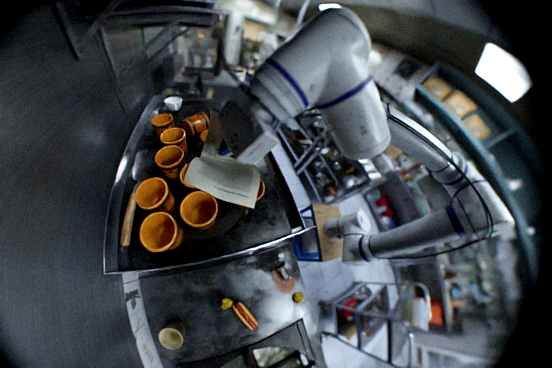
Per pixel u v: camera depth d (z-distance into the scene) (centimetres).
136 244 24.6
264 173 47.8
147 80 48.9
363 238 48.9
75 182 15.5
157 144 41.0
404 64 77.5
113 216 23.4
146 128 43.4
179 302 33.7
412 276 115.8
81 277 12.0
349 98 10.8
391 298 108.4
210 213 34.3
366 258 43.9
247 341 31.6
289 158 183.2
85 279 12.9
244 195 30.4
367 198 205.9
